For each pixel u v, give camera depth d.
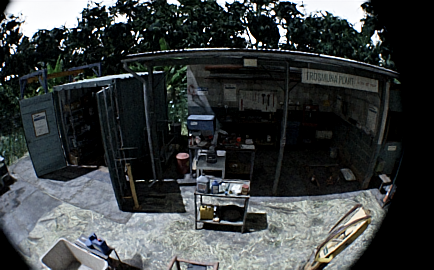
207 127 6.178
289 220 2.941
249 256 2.343
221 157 4.206
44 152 4.490
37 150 4.281
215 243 2.696
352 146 4.039
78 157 5.212
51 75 5.784
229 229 2.980
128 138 4.594
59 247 1.893
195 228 3.028
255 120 5.966
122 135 4.321
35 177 4.271
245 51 2.886
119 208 3.460
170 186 4.360
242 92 6.204
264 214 3.232
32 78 4.901
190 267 1.460
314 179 3.960
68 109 4.964
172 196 3.998
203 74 6.392
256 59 2.990
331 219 2.634
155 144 4.097
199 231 2.989
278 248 2.377
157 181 4.575
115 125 3.993
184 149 6.335
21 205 2.976
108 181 4.496
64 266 1.824
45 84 4.565
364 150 3.364
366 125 3.336
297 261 2.015
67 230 2.700
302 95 5.723
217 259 2.366
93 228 2.899
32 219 2.682
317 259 0.737
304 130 6.011
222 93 6.395
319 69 2.863
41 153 4.408
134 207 3.598
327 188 3.571
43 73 4.459
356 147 3.801
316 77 2.900
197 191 2.844
